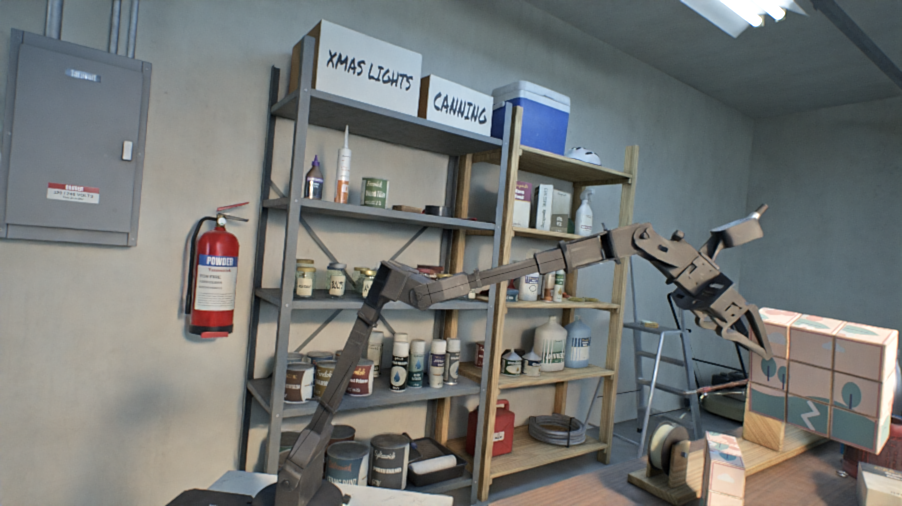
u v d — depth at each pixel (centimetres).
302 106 164.5
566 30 297.1
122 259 173.4
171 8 177.6
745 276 443.0
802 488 95.0
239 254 196.0
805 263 405.6
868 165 376.0
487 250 271.1
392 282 62.8
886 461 98.4
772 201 429.1
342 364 66.3
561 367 263.5
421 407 251.6
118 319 173.8
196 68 183.3
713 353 427.4
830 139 397.2
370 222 228.7
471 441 242.5
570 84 302.0
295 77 191.7
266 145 195.9
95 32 165.3
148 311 179.0
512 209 222.4
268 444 165.8
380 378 217.1
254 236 199.0
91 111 156.9
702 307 58.0
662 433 88.3
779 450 109.5
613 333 276.6
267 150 198.6
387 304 188.3
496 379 222.9
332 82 174.1
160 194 179.0
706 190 404.2
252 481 88.2
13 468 159.6
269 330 204.7
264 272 202.1
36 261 159.9
